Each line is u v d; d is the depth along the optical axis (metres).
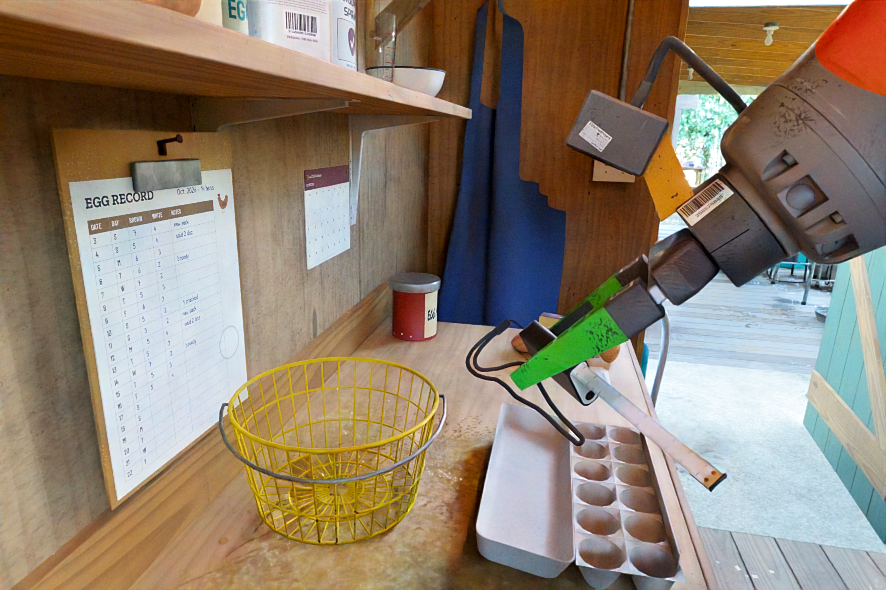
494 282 1.604
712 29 5.117
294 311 0.891
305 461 0.754
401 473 0.742
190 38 0.269
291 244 0.862
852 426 2.187
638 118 0.300
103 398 0.479
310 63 0.398
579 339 0.317
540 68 1.620
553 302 1.652
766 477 2.308
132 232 0.496
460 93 1.682
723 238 0.300
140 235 0.506
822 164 0.262
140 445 0.528
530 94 1.644
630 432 0.805
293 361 0.876
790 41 5.032
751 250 0.299
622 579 0.573
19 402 0.430
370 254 1.248
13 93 0.405
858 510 2.115
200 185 0.582
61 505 0.476
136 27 0.234
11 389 0.422
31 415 0.441
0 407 0.415
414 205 1.609
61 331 0.462
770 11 4.476
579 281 1.759
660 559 0.571
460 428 0.860
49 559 0.464
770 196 0.281
